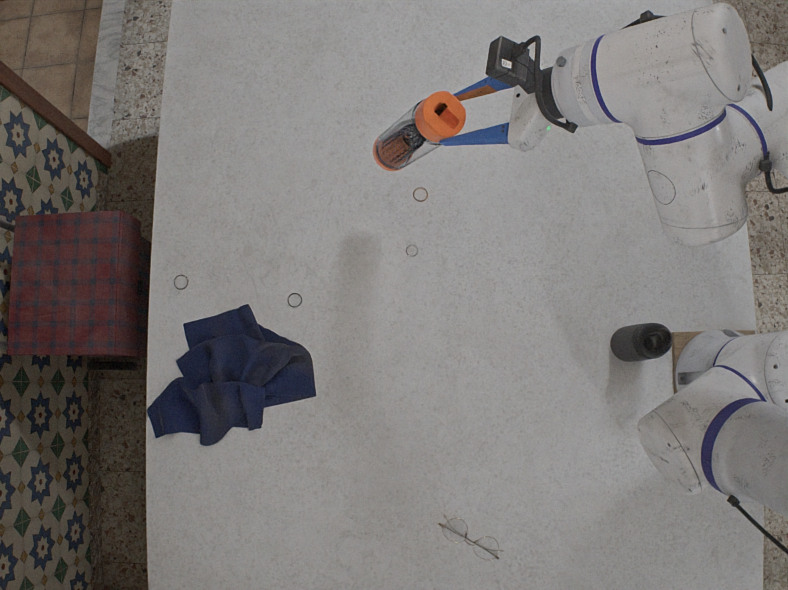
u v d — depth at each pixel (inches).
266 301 46.31
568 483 44.65
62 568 65.39
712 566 43.79
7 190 58.15
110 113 83.72
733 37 19.83
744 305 46.57
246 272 46.60
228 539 43.89
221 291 46.38
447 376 45.67
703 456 32.61
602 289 46.64
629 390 45.61
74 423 71.44
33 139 62.93
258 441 44.90
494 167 47.88
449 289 46.55
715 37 19.27
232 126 48.19
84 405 74.35
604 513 44.35
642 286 46.70
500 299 46.47
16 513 57.34
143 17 85.85
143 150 82.97
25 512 59.05
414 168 47.81
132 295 55.05
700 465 33.10
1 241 57.18
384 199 47.45
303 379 45.34
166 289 46.37
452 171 47.80
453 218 47.29
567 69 24.03
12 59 84.96
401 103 48.54
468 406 45.38
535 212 47.42
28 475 60.32
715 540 44.06
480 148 48.08
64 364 69.73
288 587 43.46
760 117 22.94
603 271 46.84
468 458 44.86
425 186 47.62
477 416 45.28
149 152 82.93
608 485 44.64
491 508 44.37
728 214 23.64
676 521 44.27
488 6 49.84
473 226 47.22
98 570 73.73
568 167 47.95
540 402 45.45
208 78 48.75
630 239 47.20
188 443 44.82
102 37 85.40
